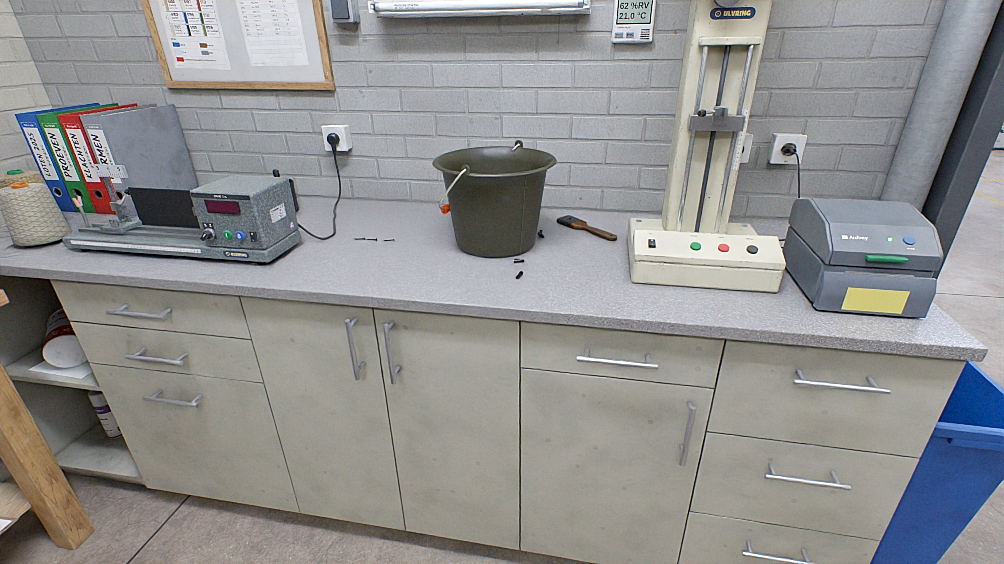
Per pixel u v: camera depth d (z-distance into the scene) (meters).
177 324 1.306
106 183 1.355
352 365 1.253
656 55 1.411
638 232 1.181
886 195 1.383
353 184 1.768
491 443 1.279
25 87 1.775
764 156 1.472
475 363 1.176
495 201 1.211
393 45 1.535
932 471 1.190
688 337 1.039
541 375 1.154
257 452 1.474
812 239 1.073
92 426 1.905
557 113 1.530
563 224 1.511
